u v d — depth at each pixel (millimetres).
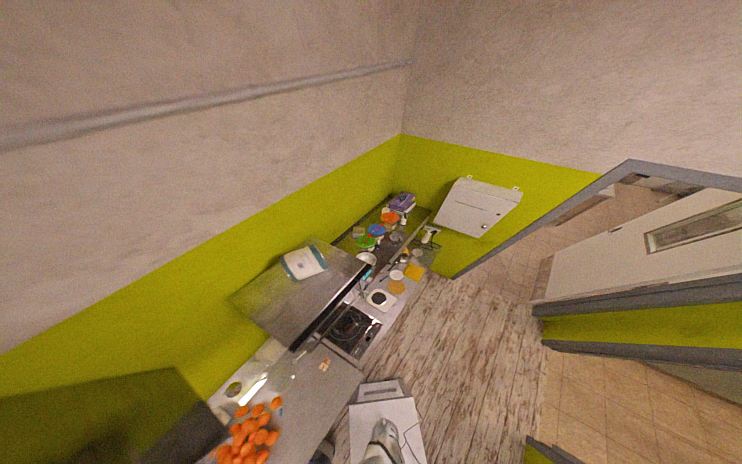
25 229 312
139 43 298
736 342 948
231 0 346
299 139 623
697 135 626
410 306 2238
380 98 826
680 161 690
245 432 1015
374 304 1446
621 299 1415
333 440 1511
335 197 990
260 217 679
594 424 1573
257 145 528
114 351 540
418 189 1461
